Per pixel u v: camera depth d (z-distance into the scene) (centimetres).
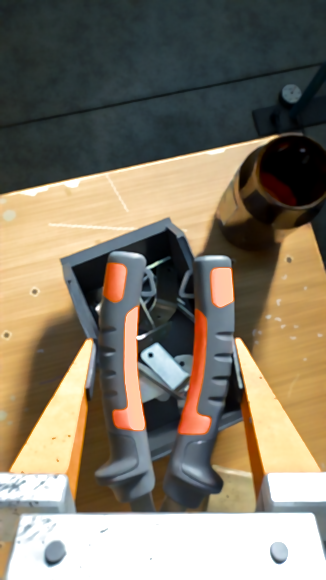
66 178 137.1
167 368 42.0
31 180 136.2
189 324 43.3
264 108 143.9
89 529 13.9
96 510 40.7
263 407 19.0
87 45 143.5
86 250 39.0
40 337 42.4
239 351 22.0
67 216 44.2
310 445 43.0
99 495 40.9
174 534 13.8
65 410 18.8
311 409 43.5
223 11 148.9
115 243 39.3
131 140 140.4
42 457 16.8
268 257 45.2
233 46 147.5
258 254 45.2
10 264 43.1
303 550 13.5
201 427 21.2
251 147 46.7
